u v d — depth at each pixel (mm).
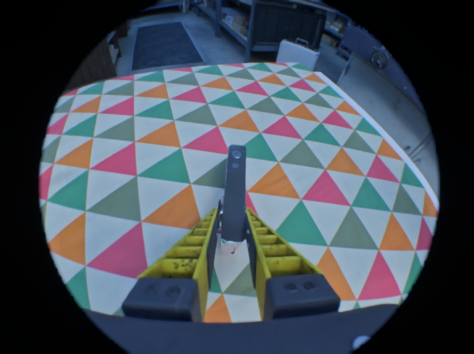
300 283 56
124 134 253
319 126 312
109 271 156
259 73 398
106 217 184
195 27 2672
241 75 383
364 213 223
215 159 244
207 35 2455
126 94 308
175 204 203
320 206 222
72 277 145
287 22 1569
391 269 185
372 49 650
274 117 310
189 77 357
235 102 322
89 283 147
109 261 161
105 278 152
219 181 226
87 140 240
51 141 232
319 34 1741
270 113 315
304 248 191
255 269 84
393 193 248
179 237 183
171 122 276
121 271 158
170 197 207
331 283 173
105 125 259
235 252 160
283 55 1669
